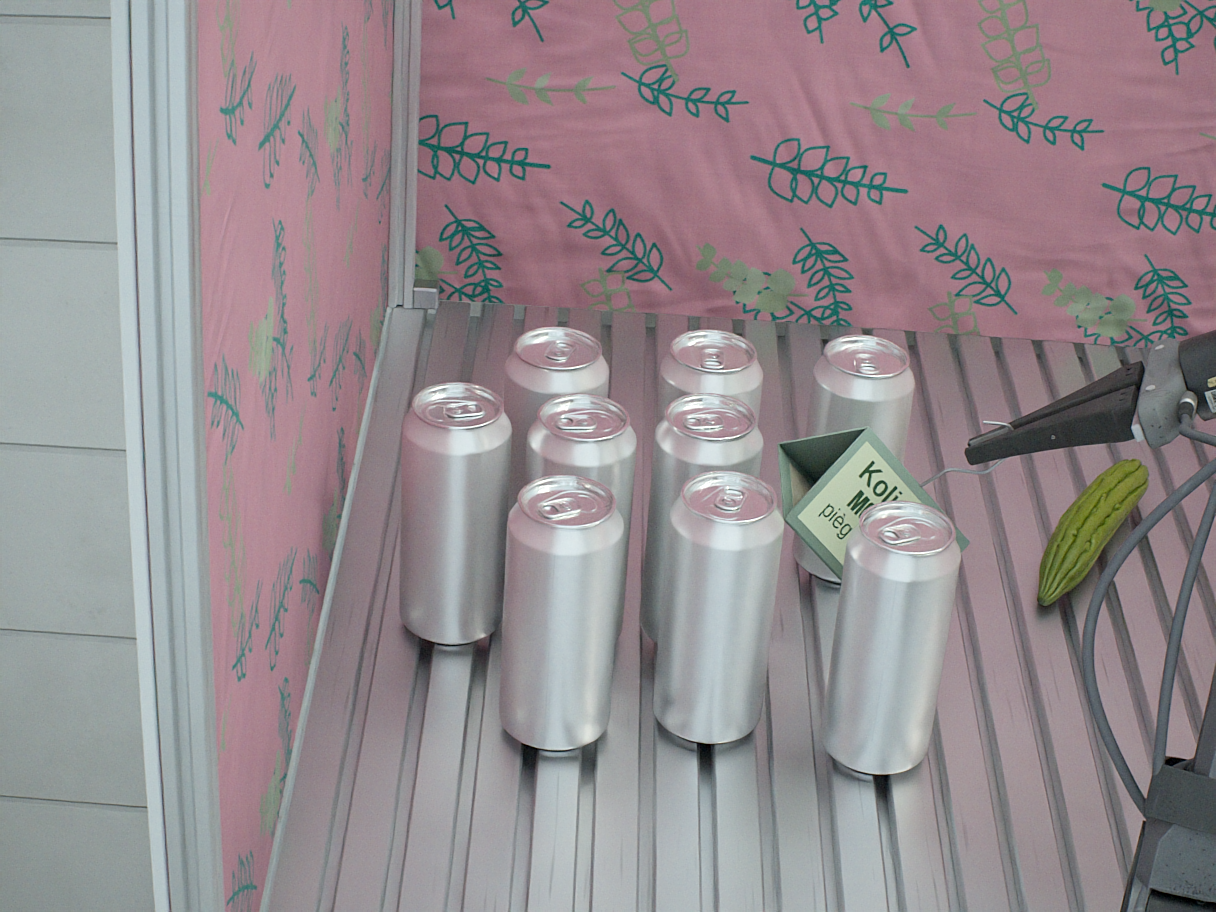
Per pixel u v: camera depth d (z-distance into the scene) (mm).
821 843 1317
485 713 1404
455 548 1415
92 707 2182
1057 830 1354
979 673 1478
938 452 1708
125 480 2055
